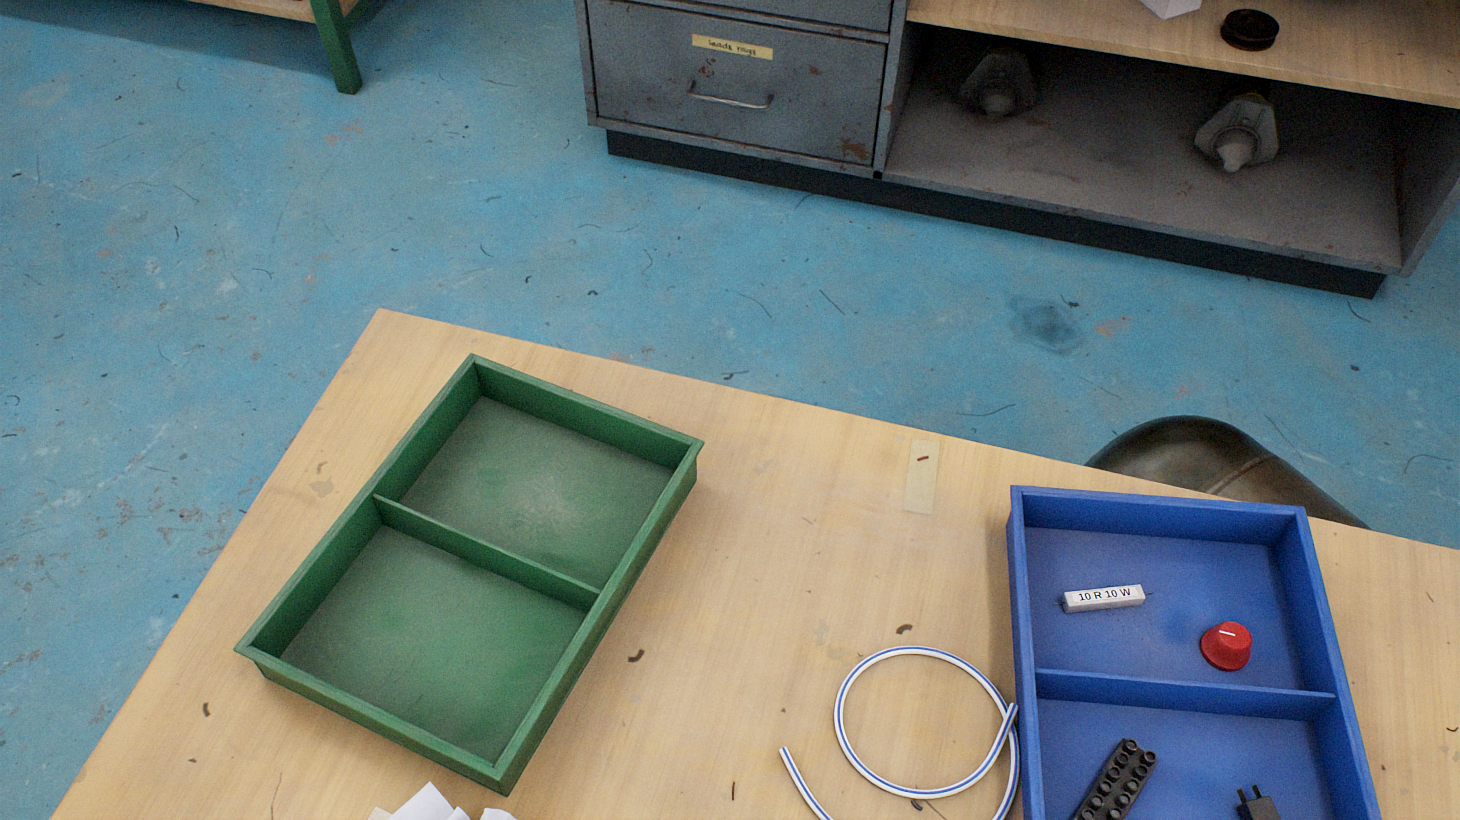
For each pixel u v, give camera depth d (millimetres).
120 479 1824
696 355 1970
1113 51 1799
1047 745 666
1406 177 2005
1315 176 2066
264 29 2550
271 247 2136
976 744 671
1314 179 2061
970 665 696
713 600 729
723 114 2088
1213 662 692
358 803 653
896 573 740
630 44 2031
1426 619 717
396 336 865
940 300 2043
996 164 2092
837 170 2109
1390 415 1881
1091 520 742
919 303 2039
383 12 2585
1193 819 640
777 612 724
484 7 2594
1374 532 756
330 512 771
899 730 676
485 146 2305
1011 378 1934
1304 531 709
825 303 2041
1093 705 681
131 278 2091
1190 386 1921
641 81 2085
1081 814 628
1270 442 1850
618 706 687
